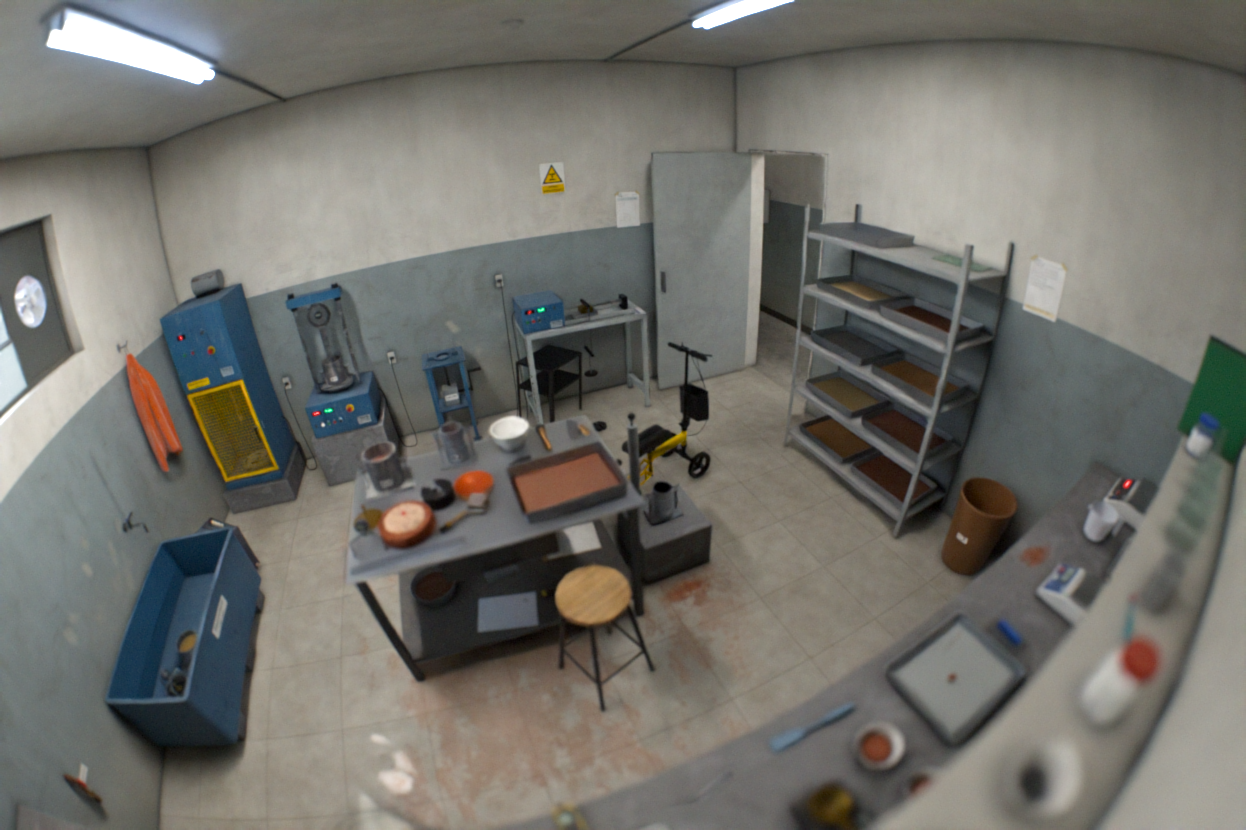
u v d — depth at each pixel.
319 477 3.445
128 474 1.799
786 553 2.715
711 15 2.065
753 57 3.271
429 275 3.545
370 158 2.986
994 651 1.093
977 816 0.377
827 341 3.082
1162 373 1.397
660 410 4.246
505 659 2.139
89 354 1.556
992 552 2.487
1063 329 1.891
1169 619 0.515
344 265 3.223
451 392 3.751
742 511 3.067
